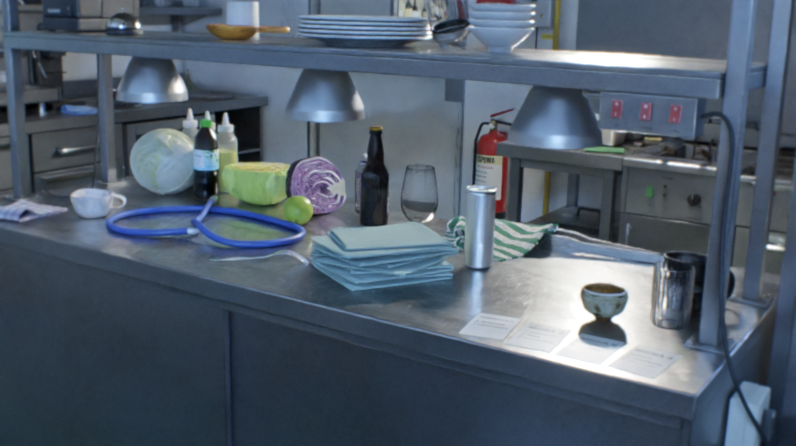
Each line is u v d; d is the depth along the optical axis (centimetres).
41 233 200.1
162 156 234.1
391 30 172.9
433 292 165.9
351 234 180.9
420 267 168.8
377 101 470.1
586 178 409.7
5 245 207.5
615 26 390.1
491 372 142.4
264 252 189.5
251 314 168.5
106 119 251.0
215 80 521.2
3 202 229.2
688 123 135.4
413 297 162.8
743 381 153.2
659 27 380.0
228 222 214.3
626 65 139.3
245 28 193.9
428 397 153.6
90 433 203.3
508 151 348.1
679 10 374.3
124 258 183.5
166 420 188.1
